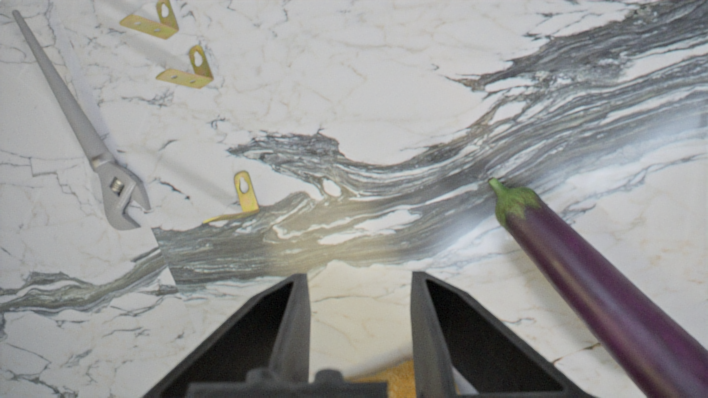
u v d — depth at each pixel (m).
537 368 0.090
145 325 0.514
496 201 0.364
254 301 0.104
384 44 0.394
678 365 0.283
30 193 0.584
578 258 0.308
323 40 0.416
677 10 0.312
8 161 0.599
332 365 0.425
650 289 0.325
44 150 0.570
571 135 0.341
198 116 0.474
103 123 0.527
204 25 0.466
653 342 0.289
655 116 0.320
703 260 0.312
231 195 0.461
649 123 0.321
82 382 0.560
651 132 0.321
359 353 0.414
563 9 0.339
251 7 0.444
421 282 0.110
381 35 0.395
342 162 0.413
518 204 0.321
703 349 0.288
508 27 0.355
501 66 0.358
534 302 0.355
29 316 0.595
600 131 0.333
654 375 0.288
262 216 0.448
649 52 0.319
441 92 0.377
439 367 0.078
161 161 0.495
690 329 0.316
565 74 0.341
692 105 0.311
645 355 0.290
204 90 0.469
